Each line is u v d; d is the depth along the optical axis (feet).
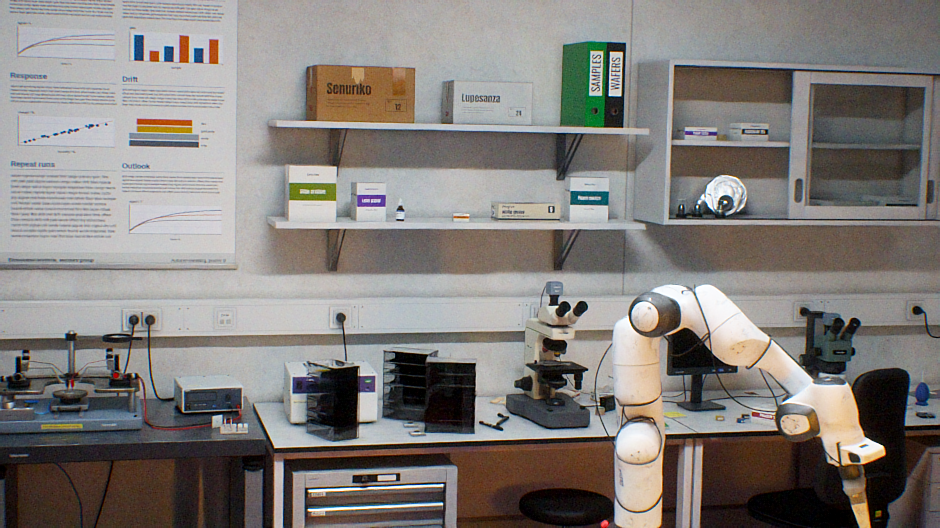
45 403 16.058
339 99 16.499
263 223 17.352
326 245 17.573
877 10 19.096
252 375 17.515
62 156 16.675
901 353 19.736
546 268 18.316
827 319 17.558
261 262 17.396
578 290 18.456
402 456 16.286
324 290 17.626
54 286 16.817
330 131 17.405
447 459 16.189
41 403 16.053
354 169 17.561
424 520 15.870
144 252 17.025
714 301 10.286
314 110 16.571
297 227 16.458
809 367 17.930
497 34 17.831
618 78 17.262
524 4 17.877
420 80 17.649
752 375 19.204
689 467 16.505
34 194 16.642
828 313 17.615
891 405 16.010
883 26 19.143
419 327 17.725
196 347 17.308
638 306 10.373
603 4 18.134
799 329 19.306
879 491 16.083
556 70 18.071
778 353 10.357
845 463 9.849
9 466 16.572
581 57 17.330
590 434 16.166
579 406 16.739
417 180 17.773
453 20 17.673
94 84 16.680
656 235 18.646
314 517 15.552
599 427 16.553
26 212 16.641
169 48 16.848
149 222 17.003
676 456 18.781
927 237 19.646
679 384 18.951
